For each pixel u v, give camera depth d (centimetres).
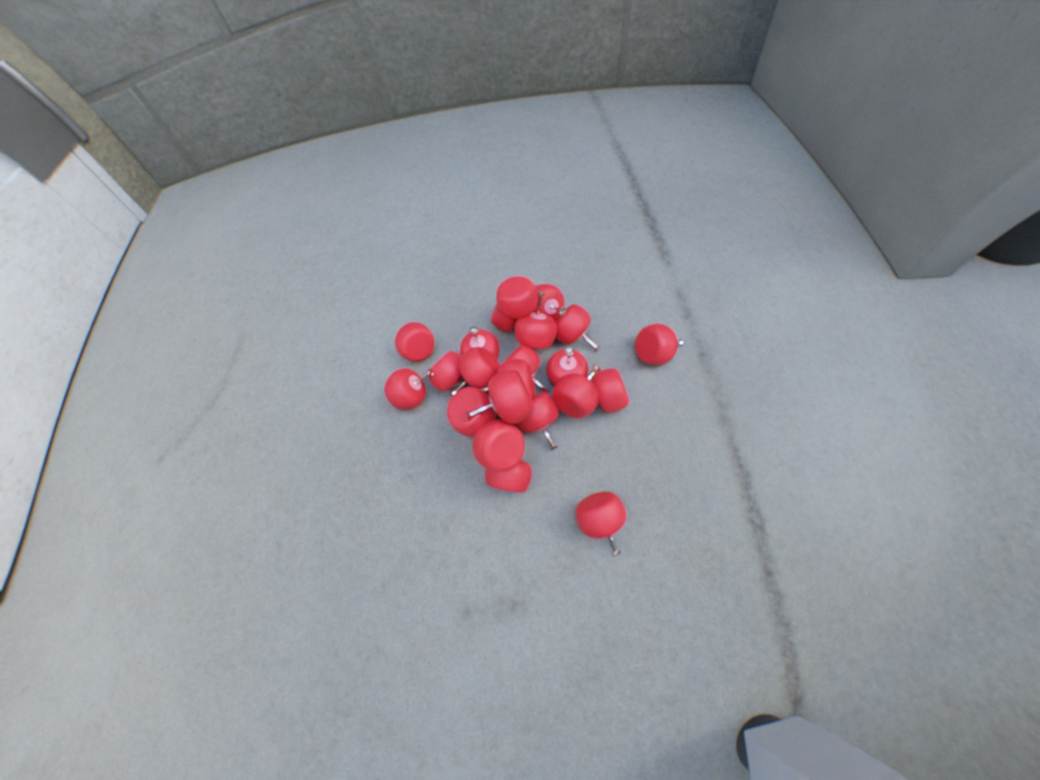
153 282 52.1
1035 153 23.6
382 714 27.5
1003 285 37.2
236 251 51.9
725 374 36.5
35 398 39.7
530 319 35.4
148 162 58.2
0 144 36.3
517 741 25.9
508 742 26.0
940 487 29.2
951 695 22.6
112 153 51.7
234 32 43.9
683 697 26.0
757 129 52.5
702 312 39.6
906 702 22.9
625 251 44.0
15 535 35.2
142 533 35.5
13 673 30.0
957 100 27.3
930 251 34.0
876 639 25.3
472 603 30.5
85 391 44.9
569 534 32.0
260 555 33.7
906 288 38.4
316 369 41.5
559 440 35.5
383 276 46.1
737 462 32.9
